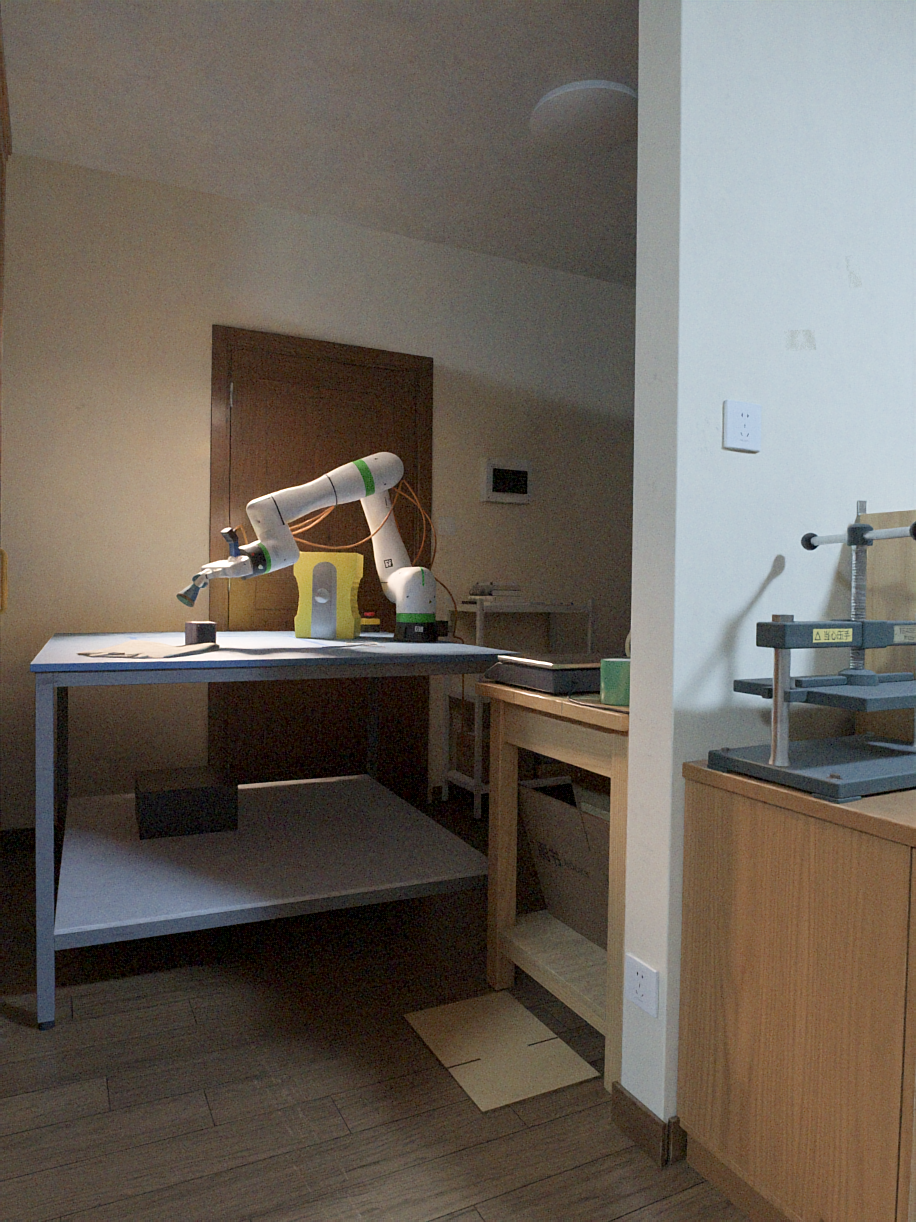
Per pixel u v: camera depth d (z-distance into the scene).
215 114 2.773
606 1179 1.381
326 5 2.238
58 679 1.817
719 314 1.441
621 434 4.317
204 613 3.373
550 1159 1.431
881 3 1.626
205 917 1.961
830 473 1.579
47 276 3.079
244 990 2.027
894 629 1.338
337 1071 1.689
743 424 1.460
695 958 1.394
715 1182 1.360
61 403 3.113
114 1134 1.474
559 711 1.744
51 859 1.817
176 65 2.506
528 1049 1.769
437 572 3.849
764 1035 1.256
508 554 4.021
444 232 3.693
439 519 3.838
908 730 1.495
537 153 3.005
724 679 1.465
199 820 2.563
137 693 3.261
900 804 1.139
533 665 1.869
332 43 2.399
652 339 1.462
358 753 3.703
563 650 4.180
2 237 2.254
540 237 3.731
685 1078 1.413
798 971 1.200
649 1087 1.456
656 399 1.452
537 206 3.427
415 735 3.804
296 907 2.053
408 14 2.272
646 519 1.476
